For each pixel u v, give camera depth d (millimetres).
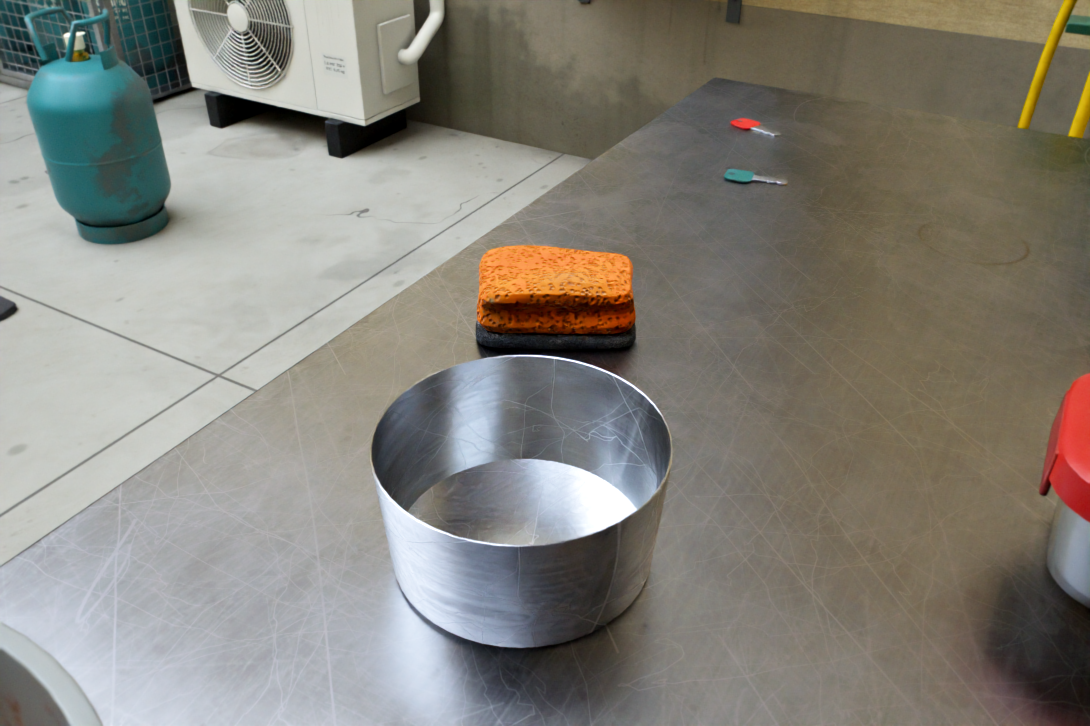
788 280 600
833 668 345
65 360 2035
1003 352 529
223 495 422
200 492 424
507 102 3126
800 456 449
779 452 452
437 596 345
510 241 644
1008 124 2374
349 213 2693
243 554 392
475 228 2616
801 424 471
